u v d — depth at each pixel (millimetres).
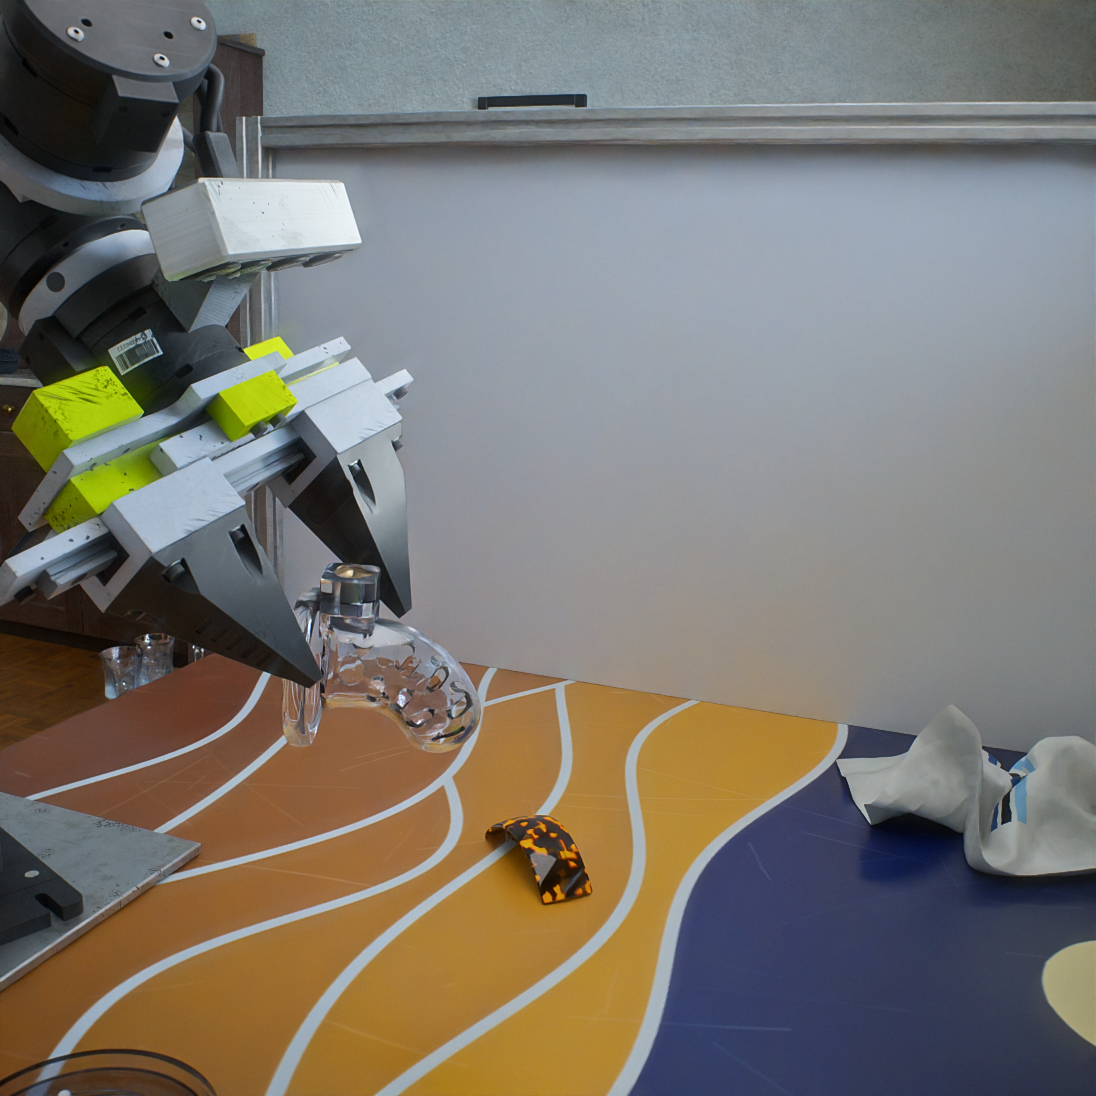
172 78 333
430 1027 633
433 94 3260
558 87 3120
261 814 876
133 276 384
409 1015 643
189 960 686
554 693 1154
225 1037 618
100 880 756
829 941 730
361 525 429
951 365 995
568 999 663
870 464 1037
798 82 2886
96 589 367
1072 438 971
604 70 3064
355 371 447
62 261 381
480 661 1227
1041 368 969
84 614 3622
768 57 2900
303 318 1219
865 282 1006
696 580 1121
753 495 1083
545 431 1146
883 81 2811
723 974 691
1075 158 926
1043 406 974
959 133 927
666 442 1103
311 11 3349
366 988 666
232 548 373
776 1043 629
